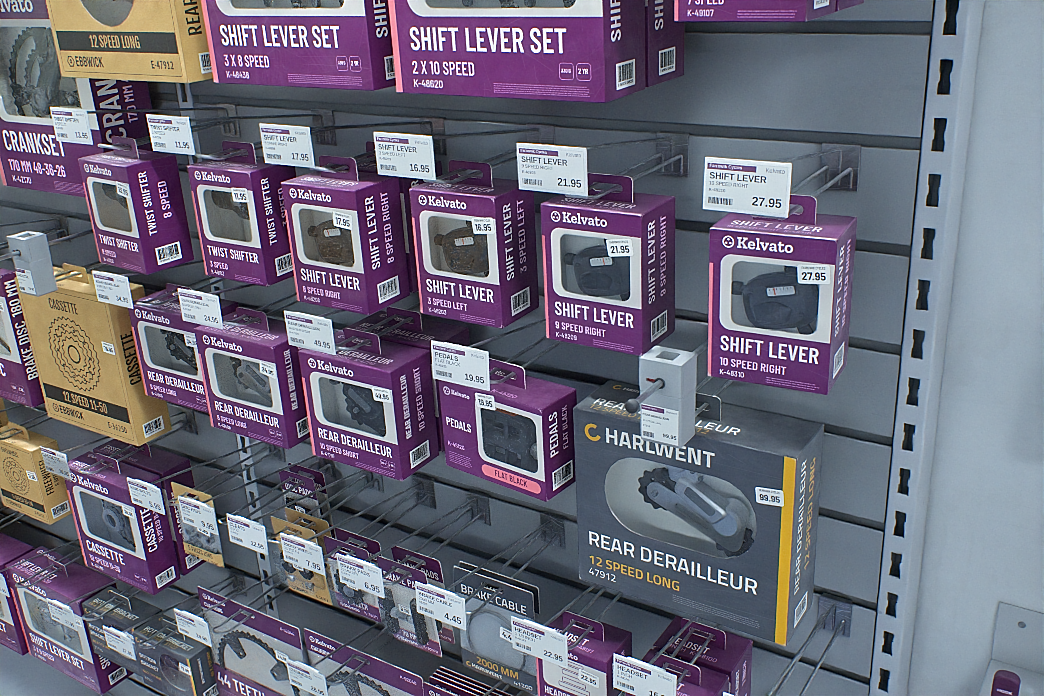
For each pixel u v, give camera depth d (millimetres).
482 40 913
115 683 1883
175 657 1653
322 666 1497
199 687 1660
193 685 1653
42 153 1482
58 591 1821
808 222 857
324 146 1328
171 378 1388
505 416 1067
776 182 767
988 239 993
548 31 874
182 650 1652
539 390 1062
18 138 1502
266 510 1673
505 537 1394
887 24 922
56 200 1695
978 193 984
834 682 1183
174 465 1593
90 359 1478
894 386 1022
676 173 1069
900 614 1106
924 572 1151
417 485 1430
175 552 1631
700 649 1109
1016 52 926
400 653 1609
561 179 870
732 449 933
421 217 1053
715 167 790
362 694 1467
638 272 933
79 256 1714
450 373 1015
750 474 932
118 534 1696
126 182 1237
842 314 874
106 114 1397
